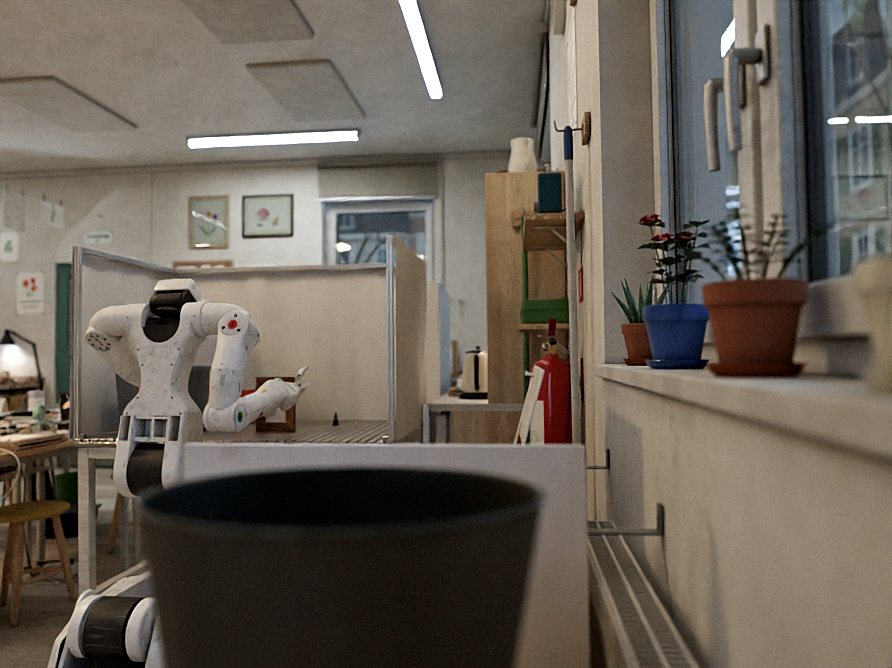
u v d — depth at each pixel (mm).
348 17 3662
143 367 1921
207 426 1825
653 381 940
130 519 4437
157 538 375
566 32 2533
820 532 467
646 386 991
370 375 3024
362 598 342
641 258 1591
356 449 805
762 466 579
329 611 340
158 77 4413
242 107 4980
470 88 4677
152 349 1926
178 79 4451
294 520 526
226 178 6405
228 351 1851
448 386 4763
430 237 6313
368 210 6378
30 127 5323
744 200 943
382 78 4489
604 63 1612
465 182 6177
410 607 347
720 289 710
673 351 1055
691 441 814
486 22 3736
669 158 1488
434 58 4191
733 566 658
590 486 1932
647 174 1595
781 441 536
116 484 1857
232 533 344
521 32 3858
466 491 508
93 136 5575
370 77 4470
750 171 917
